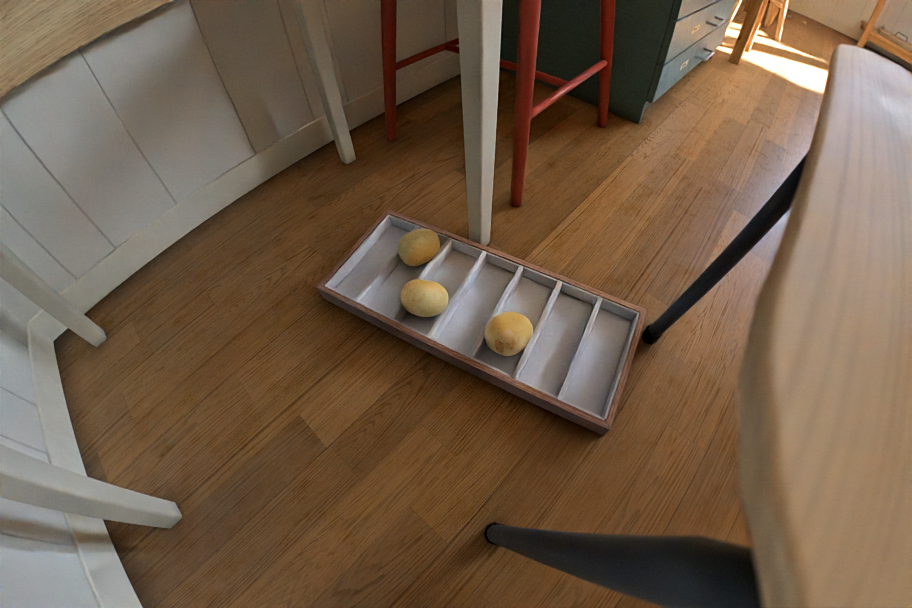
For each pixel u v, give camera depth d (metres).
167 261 0.673
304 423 0.489
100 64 0.433
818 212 0.071
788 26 1.717
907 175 0.083
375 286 0.598
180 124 0.596
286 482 0.442
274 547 0.394
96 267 0.586
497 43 0.390
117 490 0.323
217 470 0.447
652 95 0.826
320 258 0.661
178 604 0.341
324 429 0.484
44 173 0.441
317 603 0.359
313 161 0.837
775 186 0.765
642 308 0.545
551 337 0.550
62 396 0.491
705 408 0.481
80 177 0.496
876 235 0.067
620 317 0.566
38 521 0.285
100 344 0.561
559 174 0.780
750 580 0.058
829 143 0.090
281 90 0.718
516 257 0.649
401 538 0.405
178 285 0.636
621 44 0.793
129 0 0.383
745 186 0.761
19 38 0.293
